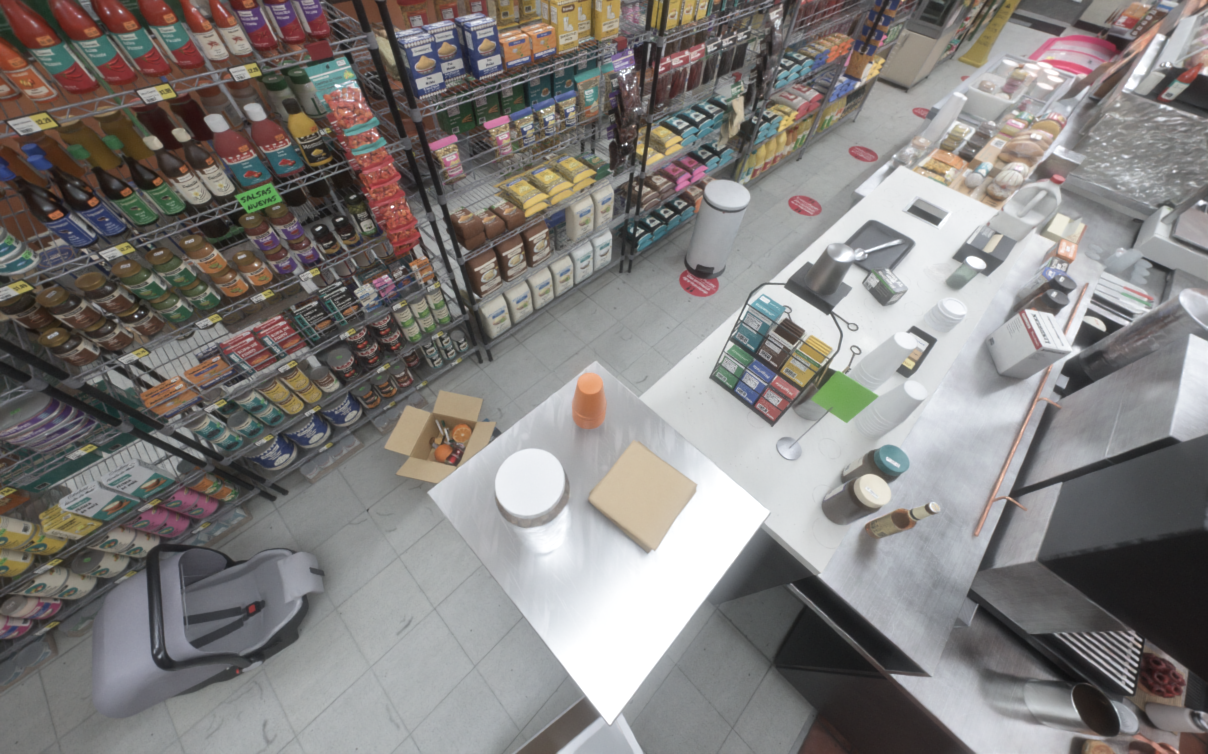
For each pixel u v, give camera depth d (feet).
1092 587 2.985
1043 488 3.704
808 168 13.473
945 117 8.503
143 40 3.081
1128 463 3.104
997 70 11.823
